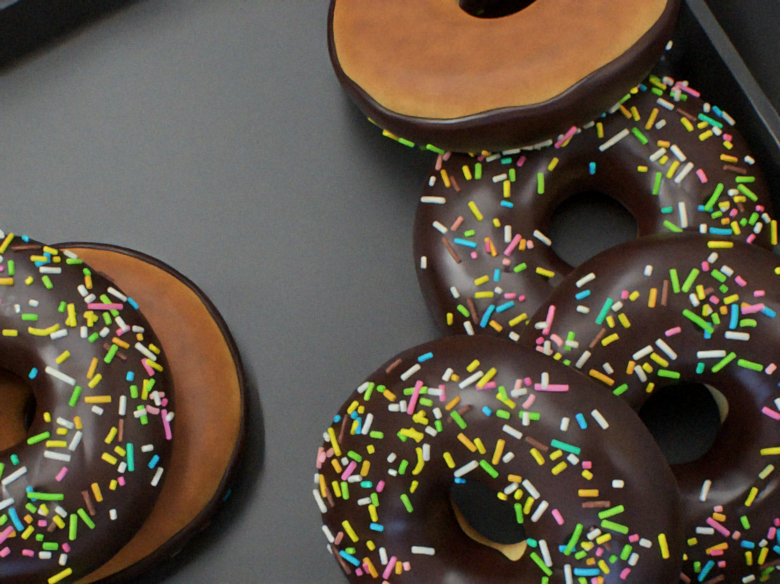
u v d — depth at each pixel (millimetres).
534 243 468
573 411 409
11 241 451
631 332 432
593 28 449
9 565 432
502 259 466
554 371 414
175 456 462
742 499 445
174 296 472
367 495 441
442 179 477
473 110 454
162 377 445
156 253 502
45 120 512
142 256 480
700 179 467
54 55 516
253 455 489
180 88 512
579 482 409
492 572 442
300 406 491
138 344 441
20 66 516
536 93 449
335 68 483
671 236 441
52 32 513
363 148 506
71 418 435
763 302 434
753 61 476
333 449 446
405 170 504
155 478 440
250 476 488
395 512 441
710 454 456
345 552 455
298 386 492
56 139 511
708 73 490
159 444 441
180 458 461
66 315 441
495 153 473
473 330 469
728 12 477
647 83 477
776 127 476
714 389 455
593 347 433
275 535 484
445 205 474
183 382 465
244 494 487
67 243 483
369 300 496
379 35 471
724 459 451
